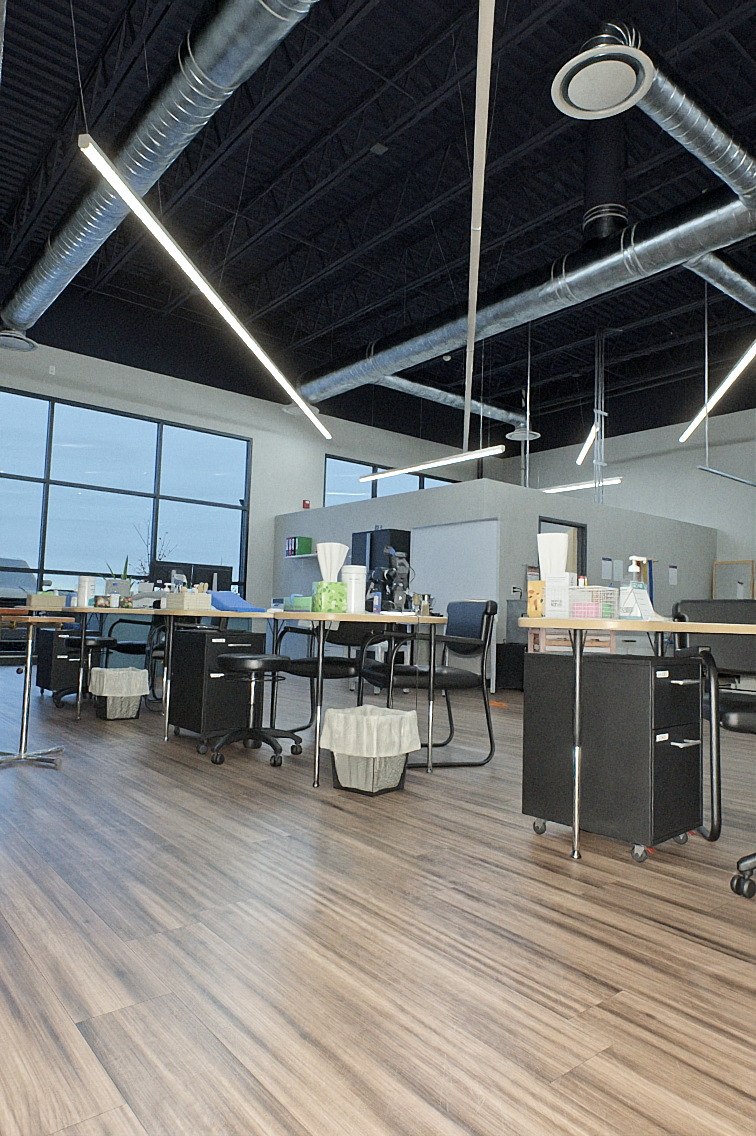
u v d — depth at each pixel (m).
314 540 10.717
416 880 1.986
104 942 1.556
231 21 3.976
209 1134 0.991
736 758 4.046
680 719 2.302
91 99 6.781
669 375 12.419
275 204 7.753
